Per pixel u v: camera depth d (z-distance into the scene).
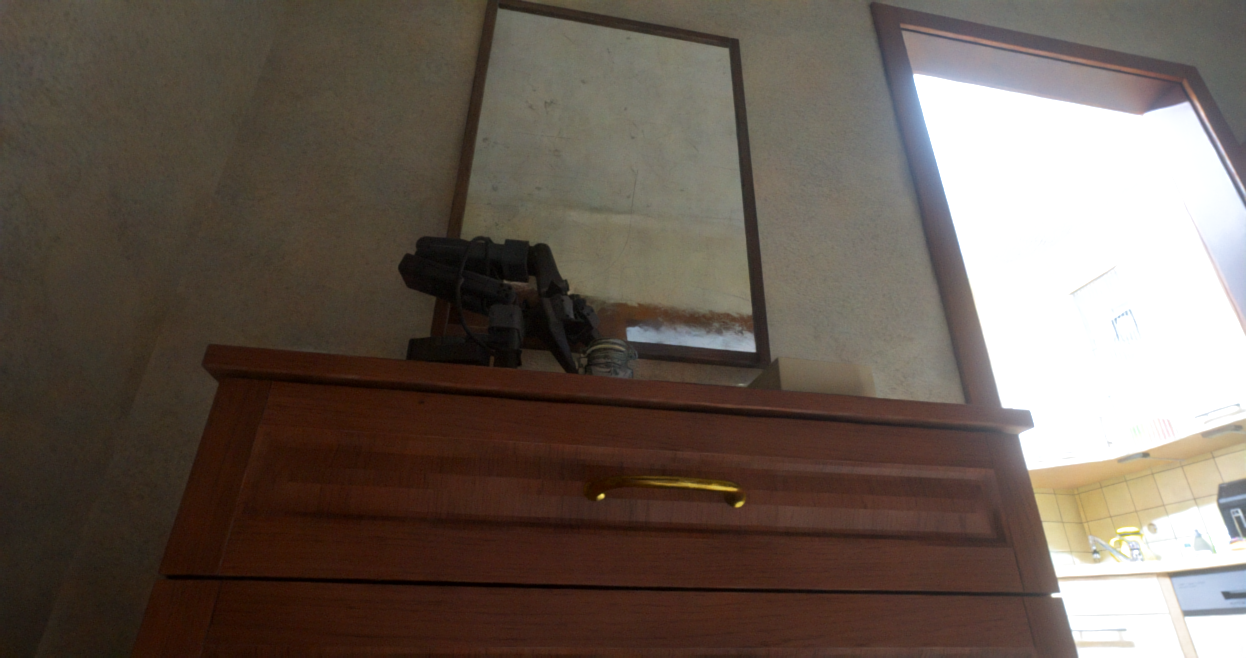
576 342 0.782
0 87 0.619
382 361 0.572
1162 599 2.510
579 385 0.600
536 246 0.782
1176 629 2.456
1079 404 3.274
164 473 0.853
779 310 1.174
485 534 0.536
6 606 0.691
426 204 1.124
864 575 0.585
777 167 1.335
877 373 1.156
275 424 0.541
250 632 0.472
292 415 0.547
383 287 1.037
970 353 1.199
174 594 0.473
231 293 0.982
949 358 1.204
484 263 0.779
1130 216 3.137
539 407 0.595
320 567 0.500
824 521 0.607
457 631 0.499
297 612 0.483
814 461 0.627
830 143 1.400
